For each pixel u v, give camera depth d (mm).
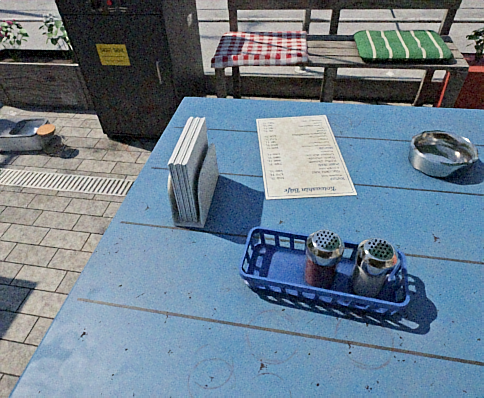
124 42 1631
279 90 2287
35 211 1665
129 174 1822
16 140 1979
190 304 452
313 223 538
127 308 453
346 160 641
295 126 728
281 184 603
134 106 1873
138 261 506
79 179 1811
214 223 550
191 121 540
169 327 431
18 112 2370
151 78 1736
